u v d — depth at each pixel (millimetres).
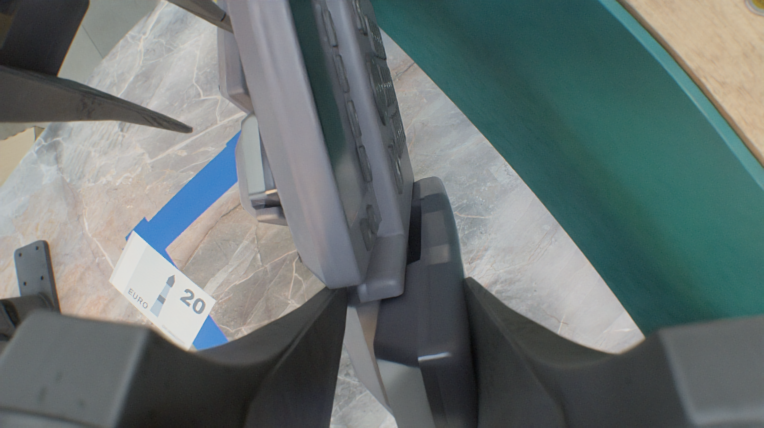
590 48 302
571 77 360
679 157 298
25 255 456
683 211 346
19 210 473
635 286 606
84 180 463
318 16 132
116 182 457
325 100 121
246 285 432
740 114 229
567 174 540
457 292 139
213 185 443
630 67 276
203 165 446
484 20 410
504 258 410
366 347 155
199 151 448
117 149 460
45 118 123
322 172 111
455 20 464
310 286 426
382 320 135
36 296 436
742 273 312
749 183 238
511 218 412
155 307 440
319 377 108
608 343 393
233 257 436
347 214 120
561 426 56
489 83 531
